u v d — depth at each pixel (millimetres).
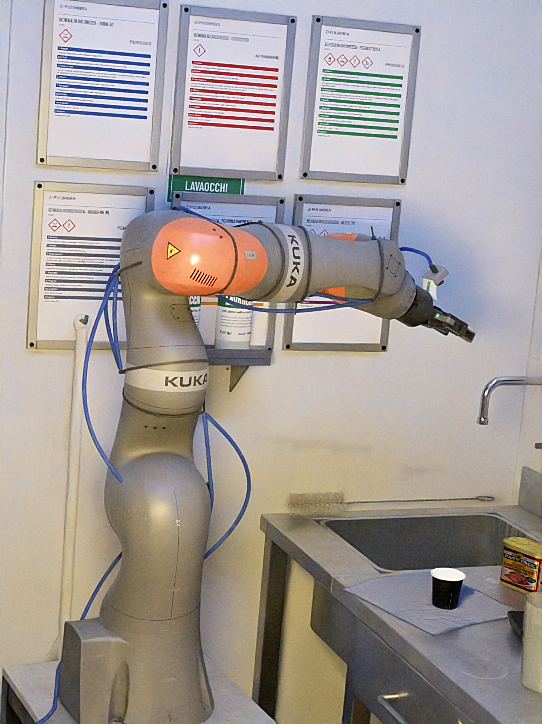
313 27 2800
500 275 3082
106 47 2665
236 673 3048
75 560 2862
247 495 2381
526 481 3124
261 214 2845
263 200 2835
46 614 2863
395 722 2344
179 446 2342
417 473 3109
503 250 3072
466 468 3152
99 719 2297
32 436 2776
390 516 2992
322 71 2830
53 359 2760
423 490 3123
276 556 2912
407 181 2956
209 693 2387
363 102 2875
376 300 2485
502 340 3118
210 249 2170
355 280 2402
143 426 2281
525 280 3108
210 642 3010
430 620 2393
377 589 2526
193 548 2261
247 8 2757
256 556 3008
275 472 2983
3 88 2620
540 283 3070
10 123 2638
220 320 2791
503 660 2247
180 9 2705
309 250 2355
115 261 2756
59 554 2847
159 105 2719
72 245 2719
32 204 2684
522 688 2143
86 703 2292
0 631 2835
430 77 2926
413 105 2912
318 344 2944
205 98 2754
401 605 2455
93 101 2677
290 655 3087
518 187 3054
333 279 2385
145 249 2209
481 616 2432
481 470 3167
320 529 2857
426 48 2910
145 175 2751
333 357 2977
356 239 2467
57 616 2872
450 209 3006
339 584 2553
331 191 2899
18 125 2644
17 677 2465
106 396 2814
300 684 3111
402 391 3054
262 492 2982
